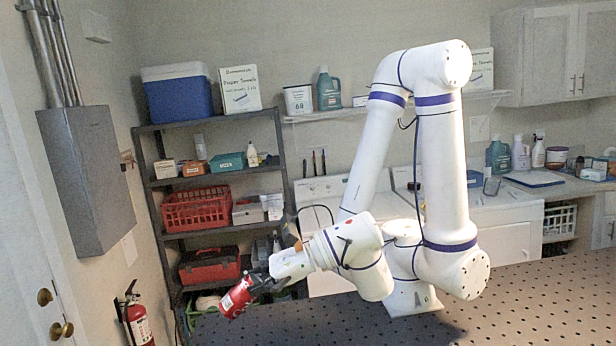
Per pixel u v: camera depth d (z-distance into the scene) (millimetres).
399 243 1186
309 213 2201
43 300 1183
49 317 1211
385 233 1222
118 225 1565
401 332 1141
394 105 993
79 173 1336
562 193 2069
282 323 1262
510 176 2335
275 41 2374
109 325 1584
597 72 2226
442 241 1006
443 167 952
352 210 1003
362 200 1002
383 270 888
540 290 1257
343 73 2450
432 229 1040
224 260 2333
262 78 2426
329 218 2064
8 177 1112
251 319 1307
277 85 2443
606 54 2202
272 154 2554
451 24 2415
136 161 2122
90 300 1466
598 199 2132
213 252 2420
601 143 2534
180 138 2488
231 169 2182
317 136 2543
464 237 992
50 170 1323
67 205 1361
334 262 847
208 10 2304
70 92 1520
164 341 2175
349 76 2457
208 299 2500
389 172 2638
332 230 865
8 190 1105
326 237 855
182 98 2114
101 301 1547
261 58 2394
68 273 1348
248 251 2720
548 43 2165
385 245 1229
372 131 1009
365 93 2491
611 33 2172
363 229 842
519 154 2527
